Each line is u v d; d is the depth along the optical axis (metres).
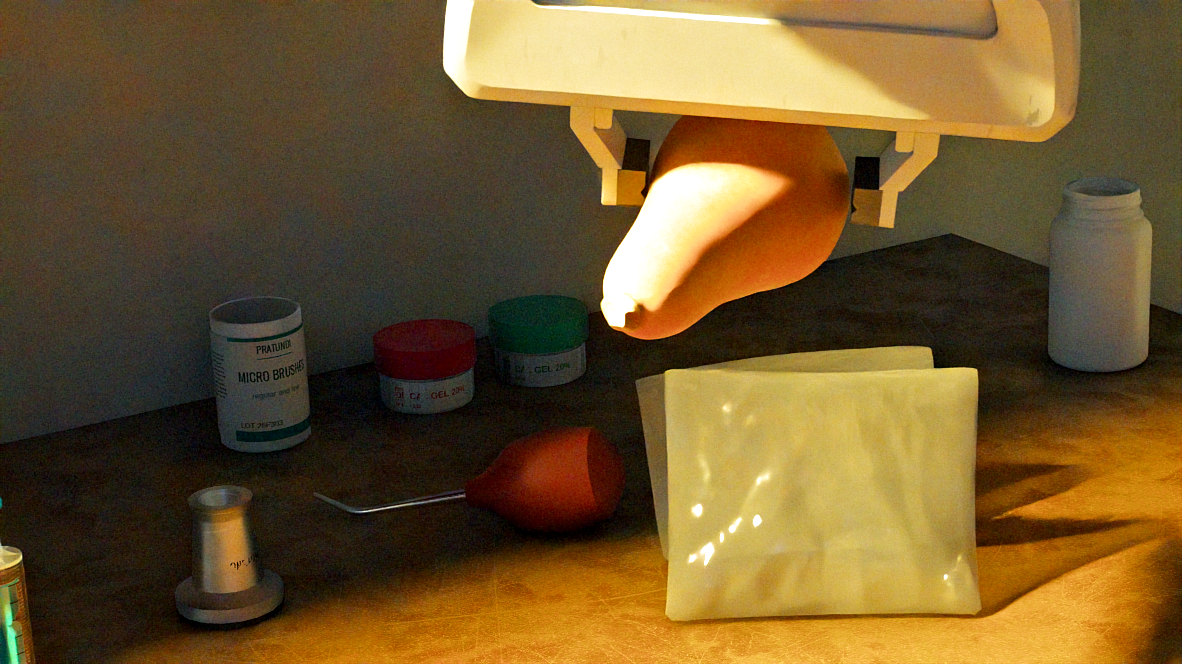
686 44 0.762
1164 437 1.082
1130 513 1.003
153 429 1.148
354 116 1.190
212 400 1.183
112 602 0.964
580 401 1.159
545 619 0.931
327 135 1.185
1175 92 1.461
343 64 1.180
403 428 1.135
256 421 1.105
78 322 1.144
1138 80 1.443
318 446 1.117
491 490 1.001
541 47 0.768
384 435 1.127
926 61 0.756
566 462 0.985
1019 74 0.755
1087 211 1.145
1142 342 1.166
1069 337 1.164
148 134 1.138
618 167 0.808
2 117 1.101
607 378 1.188
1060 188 1.434
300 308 1.111
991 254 1.355
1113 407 1.120
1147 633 0.897
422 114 1.208
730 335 1.242
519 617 0.934
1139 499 1.017
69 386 1.150
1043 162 1.422
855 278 1.324
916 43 0.752
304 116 1.176
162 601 0.962
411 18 1.192
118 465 1.105
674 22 0.757
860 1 0.748
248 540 0.939
